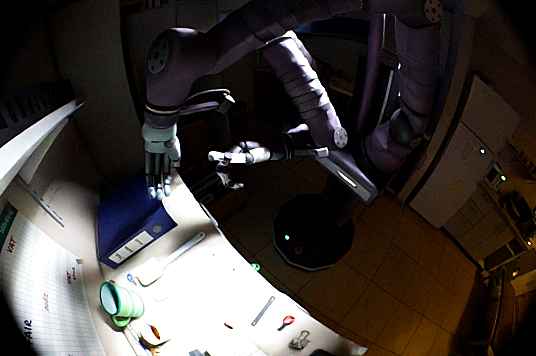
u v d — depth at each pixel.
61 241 0.121
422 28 0.071
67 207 0.209
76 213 0.258
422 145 1.046
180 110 0.197
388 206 1.502
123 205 0.377
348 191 0.893
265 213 1.507
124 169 0.790
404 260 1.046
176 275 0.317
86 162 0.463
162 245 0.370
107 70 0.376
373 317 0.740
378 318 0.718
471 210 0.665
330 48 1.710
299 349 0.197
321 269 1.049
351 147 0.536
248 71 2.184
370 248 1.208
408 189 1.324
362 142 0.469
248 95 2.478
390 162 0.386
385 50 1.118
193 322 0.234
